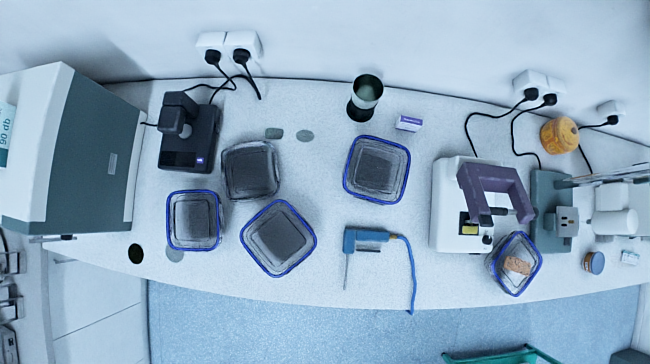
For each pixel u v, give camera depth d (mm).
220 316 1533
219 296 1548
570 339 1490
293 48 605
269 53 631
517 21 391
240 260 689
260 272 686
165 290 1547
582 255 686
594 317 1505
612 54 371
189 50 609
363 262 690
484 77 618
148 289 1546
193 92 743
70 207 457
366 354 1509
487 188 545
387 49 576
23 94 371
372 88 656
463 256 691
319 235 698
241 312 1538
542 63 492
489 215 463
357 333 1526
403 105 738
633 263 669
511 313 1529
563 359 1470
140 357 1307
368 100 717
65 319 794
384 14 458
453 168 602
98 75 699
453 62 582
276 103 737
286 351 1511
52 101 379
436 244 630
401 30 500
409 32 502
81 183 490
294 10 469
